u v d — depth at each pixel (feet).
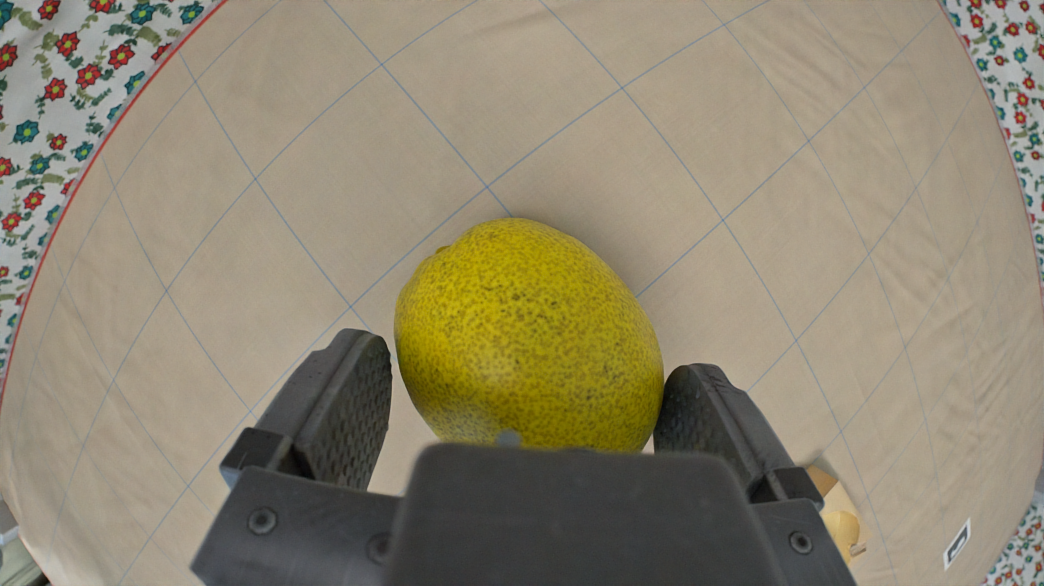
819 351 0.586
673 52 0.501
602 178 0.509
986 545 0.877
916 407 0.650
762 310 0.561
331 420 0.230
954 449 0.705
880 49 0.550
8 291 0.309
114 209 0.404
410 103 0.465
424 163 0.477
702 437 0.305
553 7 0.472
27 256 0.332
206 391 0.464
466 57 0.467
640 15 0.488
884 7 0.543
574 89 0.491
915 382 0.640
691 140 0.519
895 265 0.597
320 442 0.218
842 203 0.565
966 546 0.822
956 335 0.653
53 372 0.400
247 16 0.406
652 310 0.537
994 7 0.418
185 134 0.416
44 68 0.184
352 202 0.470
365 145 0.464
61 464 0.413
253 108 0.431
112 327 0.424
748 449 0.252
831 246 0.569
